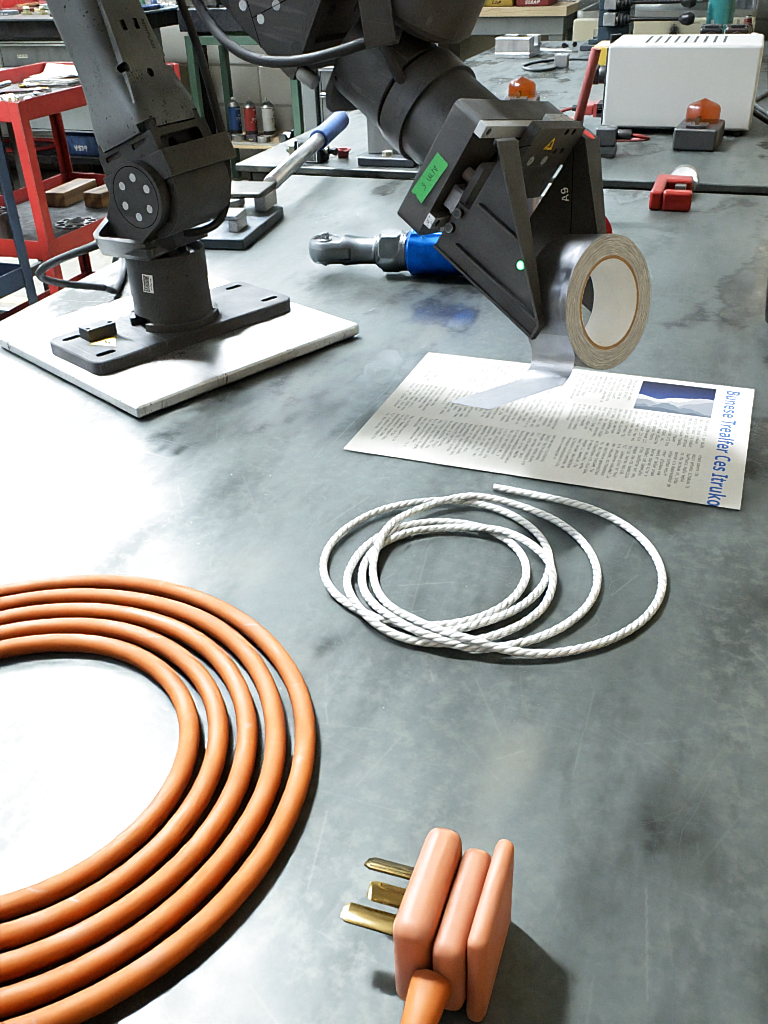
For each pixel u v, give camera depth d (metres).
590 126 1.529
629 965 0.293
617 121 1.459
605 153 1.316
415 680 0.407
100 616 0.445
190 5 4.582
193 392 0.661
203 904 0.316
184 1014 0.284
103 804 0.354
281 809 0.339
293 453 0.591
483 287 0.519
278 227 1.054
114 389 0.659
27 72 2.980
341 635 0.435
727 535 0.496
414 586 0.466
